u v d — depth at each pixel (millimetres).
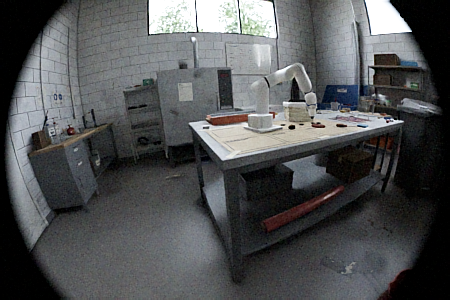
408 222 945
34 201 1099
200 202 1797
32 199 1073
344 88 3476
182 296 799
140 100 3039
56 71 1668
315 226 1272
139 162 3161
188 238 1296
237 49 3348
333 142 748
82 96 2567
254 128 963
